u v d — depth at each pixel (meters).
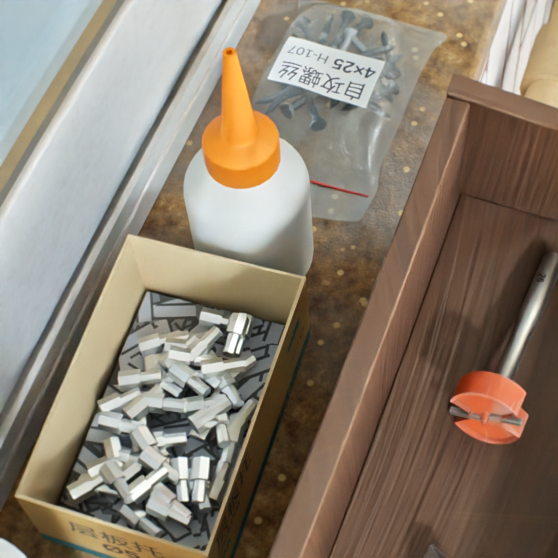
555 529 0.378
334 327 0.472
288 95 0.527
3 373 0.427
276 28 0.557
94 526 0.393
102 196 0.472
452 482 0.388
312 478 0.335
